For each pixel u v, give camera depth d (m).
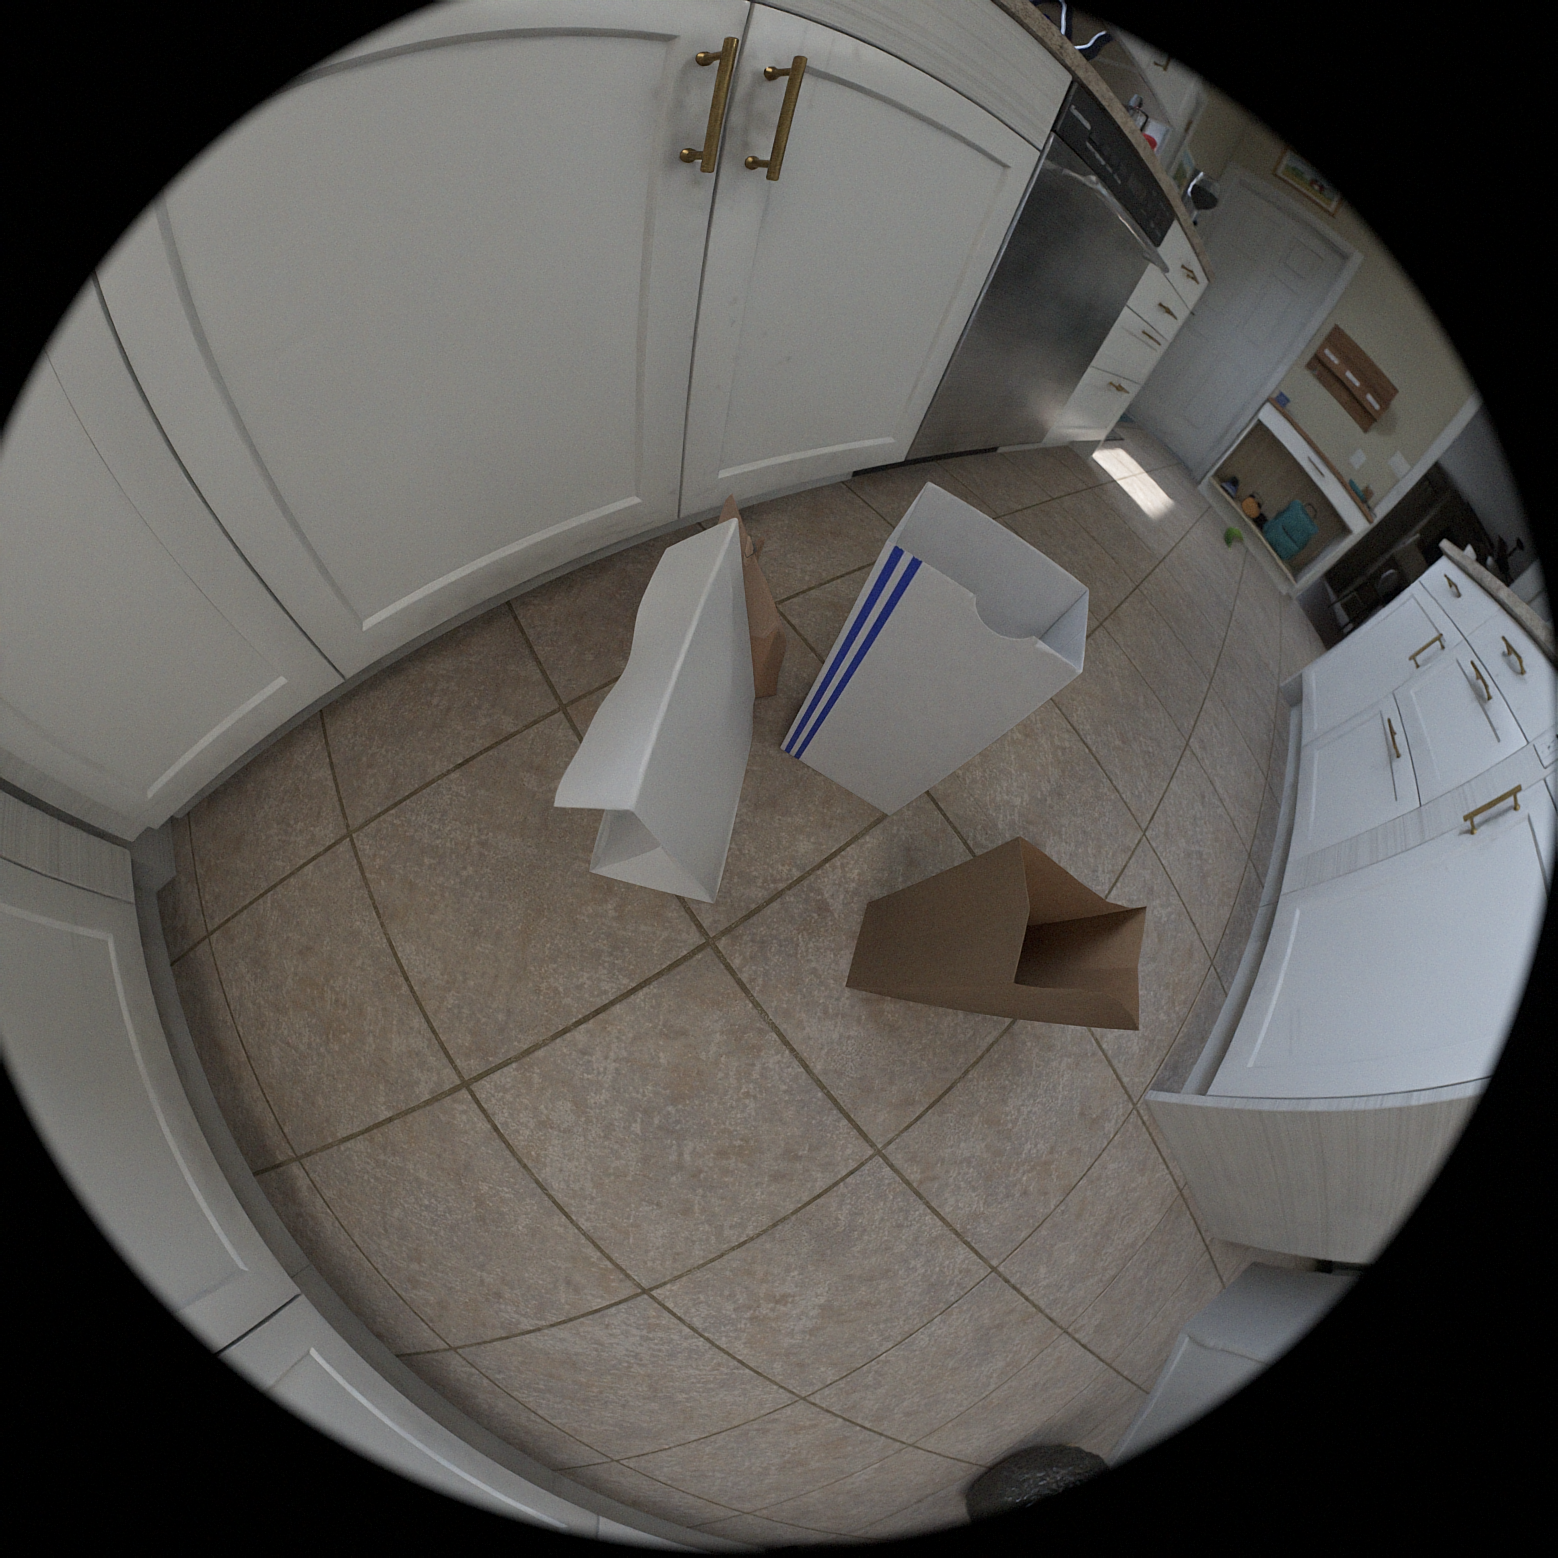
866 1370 0.241
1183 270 0.430
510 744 0.542
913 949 0.391
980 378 0.606
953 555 0.377
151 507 0.127
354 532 0.308
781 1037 0.458
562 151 0.132
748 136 0.163
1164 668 0.836
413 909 0.442
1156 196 0.224
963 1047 0.472
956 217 0.297
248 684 0.317
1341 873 0.378
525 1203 0.325
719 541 0.310
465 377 0.267
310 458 0.224
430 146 0.080
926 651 0.346
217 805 0.414
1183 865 0.629
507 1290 0.257
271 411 0.169
